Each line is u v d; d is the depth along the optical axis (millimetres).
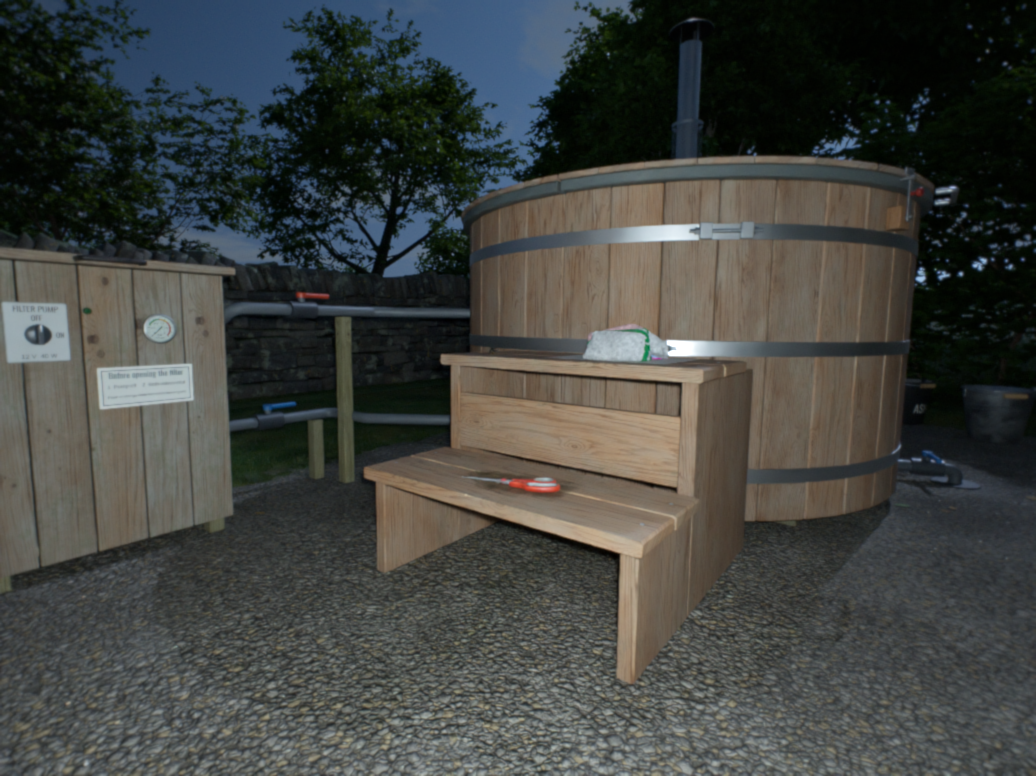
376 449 2414
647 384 1439
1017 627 1037
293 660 915
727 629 1021
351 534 1462
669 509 956
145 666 895
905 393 3160
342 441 1912
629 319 1440
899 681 875
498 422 1321
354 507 1676
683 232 1373
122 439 1264
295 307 1710
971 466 2244
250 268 4116
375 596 1132
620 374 1081
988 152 3779
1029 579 1236
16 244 3045
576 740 745
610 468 1140
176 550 1349
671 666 908
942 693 847
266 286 4233
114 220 7338
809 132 7190
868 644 977
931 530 1530
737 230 1336
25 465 1129
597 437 1154
